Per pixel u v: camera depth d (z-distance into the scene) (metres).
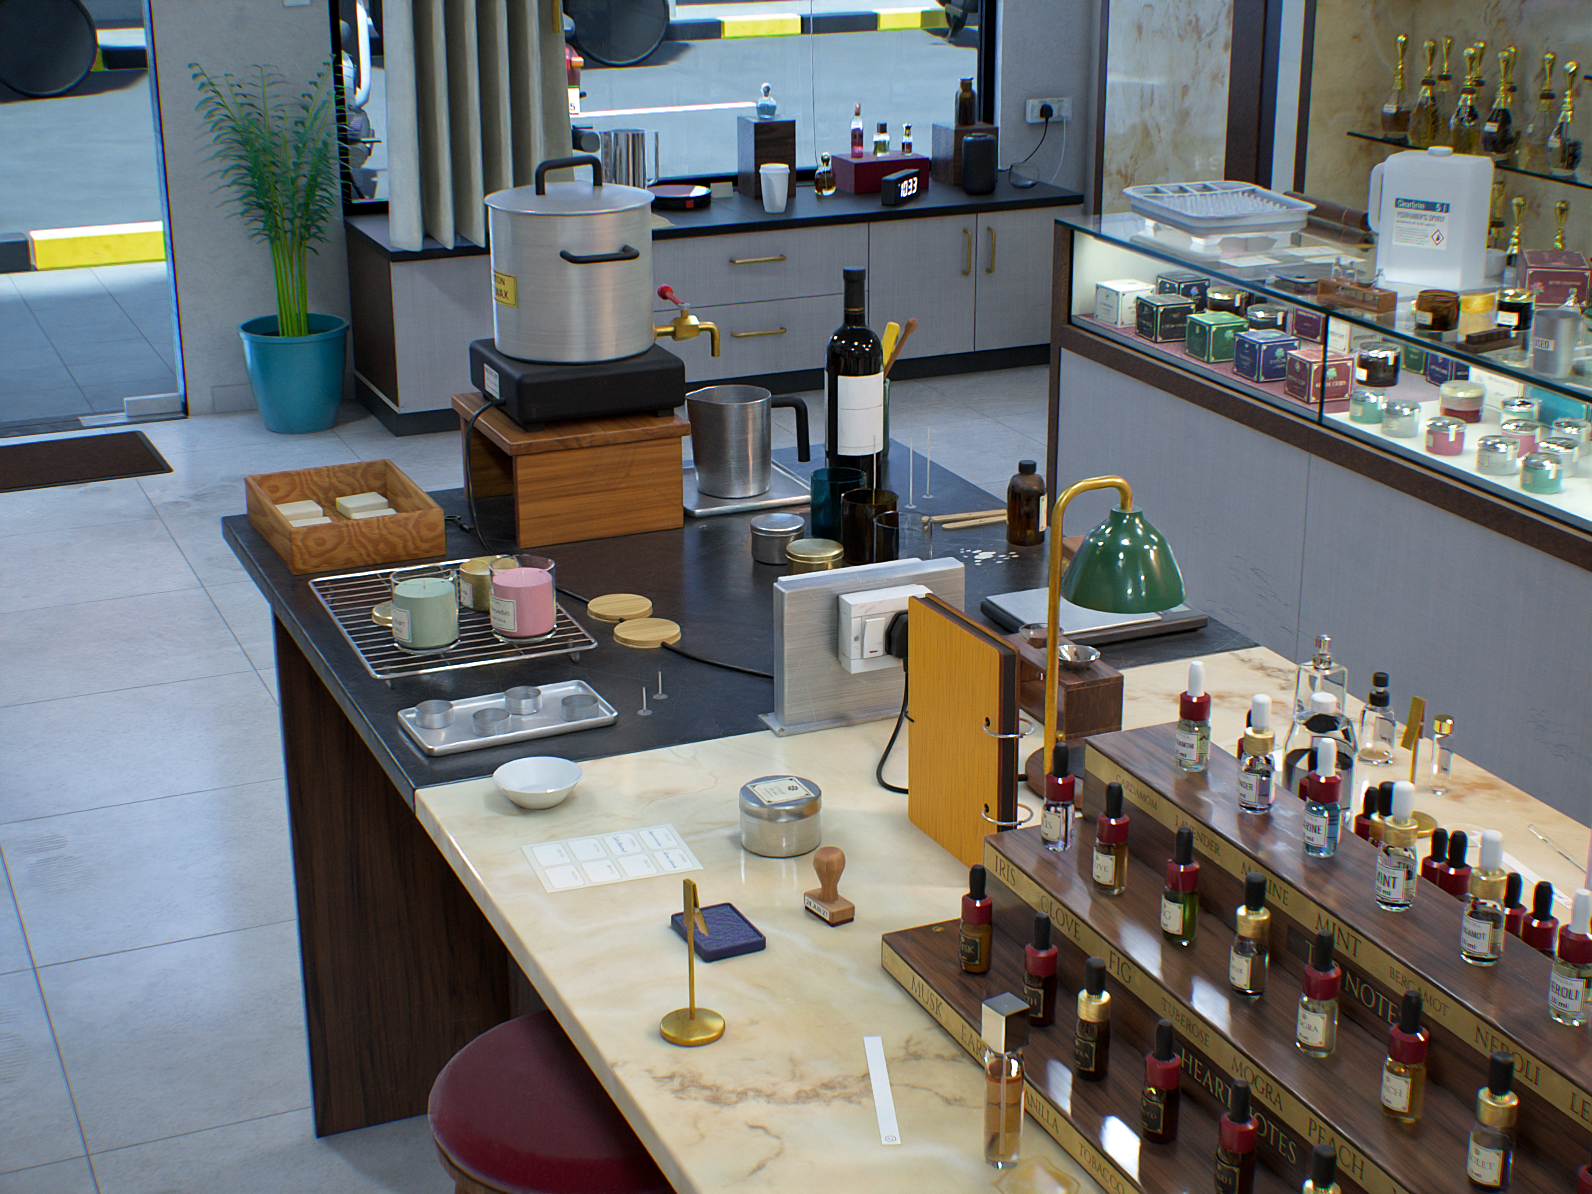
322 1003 3.315
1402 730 2.389
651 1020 1.845
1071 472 5.437
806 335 7.248
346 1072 3.363
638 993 1.885
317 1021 3.320
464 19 6.413
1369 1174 1.484
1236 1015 1.647
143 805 4.459
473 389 6.874
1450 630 4.253
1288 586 4.700
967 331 7.467
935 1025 1.835
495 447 3.141
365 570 2.876
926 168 7.555
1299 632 4.687
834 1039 1.816
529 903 2.035
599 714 2.427
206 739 4.759
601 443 2.942
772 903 2.033
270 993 3.775
